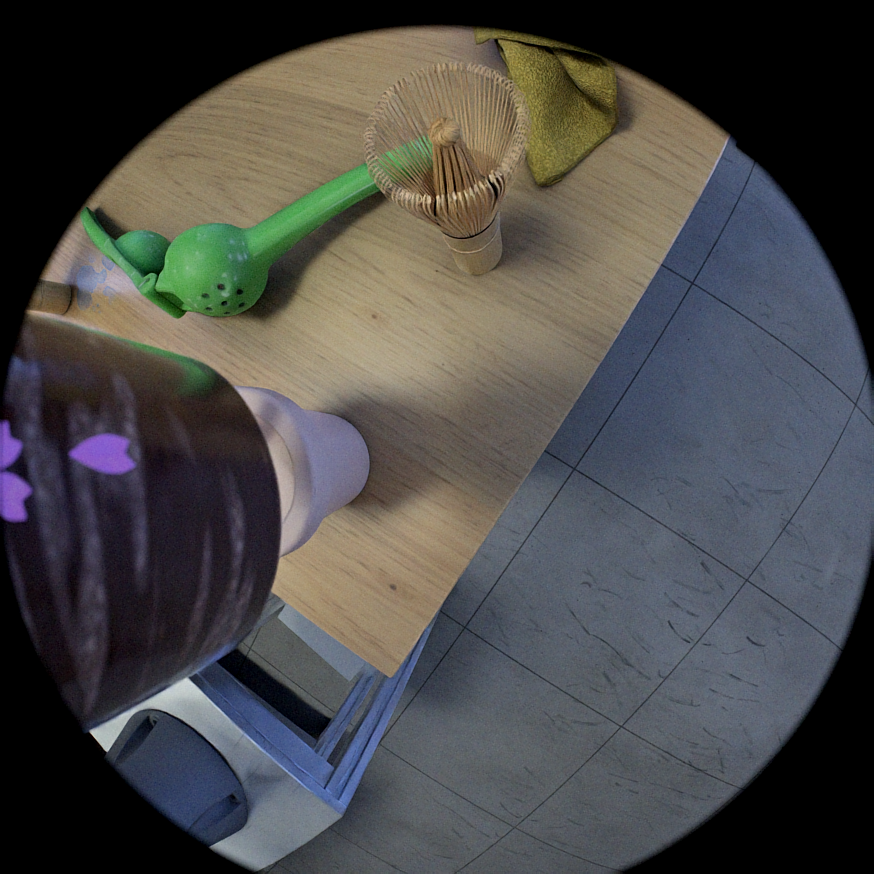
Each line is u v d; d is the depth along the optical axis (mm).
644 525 1056
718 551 1019
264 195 244
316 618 270
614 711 1130
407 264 229
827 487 931
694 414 997
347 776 500
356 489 233
